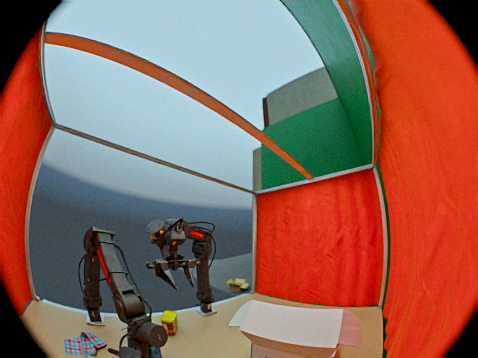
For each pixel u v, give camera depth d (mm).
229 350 331
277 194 1099
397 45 64
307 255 823
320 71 2458
